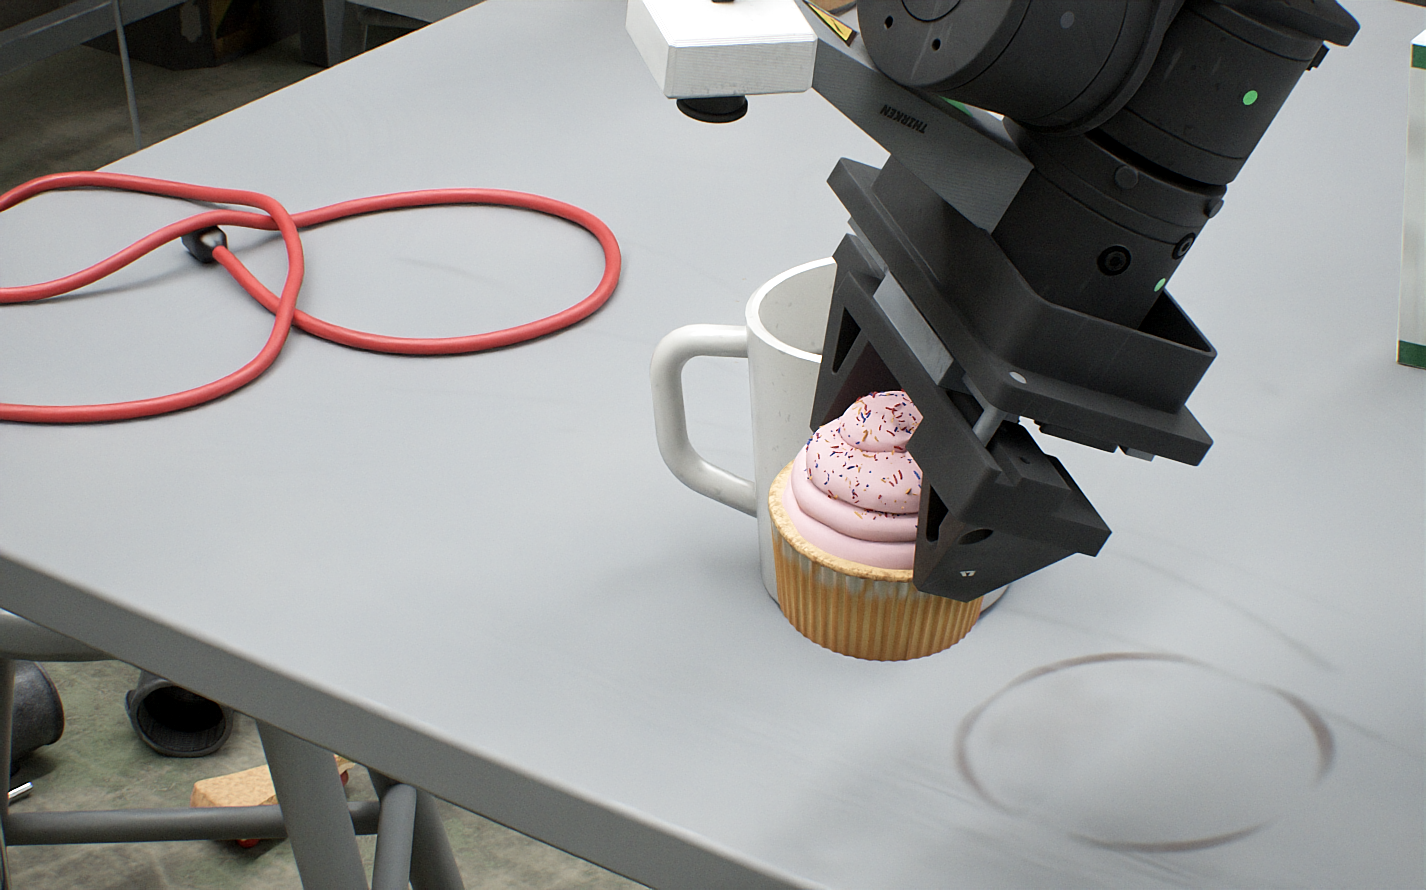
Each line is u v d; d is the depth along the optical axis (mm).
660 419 1131
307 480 1208
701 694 1076
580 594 1132
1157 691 1067
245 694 1115
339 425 1244
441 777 1068
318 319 1307
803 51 847
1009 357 881
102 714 2520
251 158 1464
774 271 1346
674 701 1072
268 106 1515
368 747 1085
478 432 1235
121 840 2097
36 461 1228
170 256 1379
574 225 1390
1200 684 1070
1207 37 868
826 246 1364
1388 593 1114
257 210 1415
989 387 874
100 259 1379
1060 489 880
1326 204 1384
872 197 934
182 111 3543
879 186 935
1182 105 875
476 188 1410
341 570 1152
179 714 2490
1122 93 856
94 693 2546
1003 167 889
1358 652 1082
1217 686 1068
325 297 1339
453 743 1059
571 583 1139
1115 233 890
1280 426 1218
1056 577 1131
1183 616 1106
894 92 866
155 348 1305
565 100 1508
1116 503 1173
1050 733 1049
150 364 1293
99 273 1345
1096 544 896
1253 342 1277
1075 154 885
